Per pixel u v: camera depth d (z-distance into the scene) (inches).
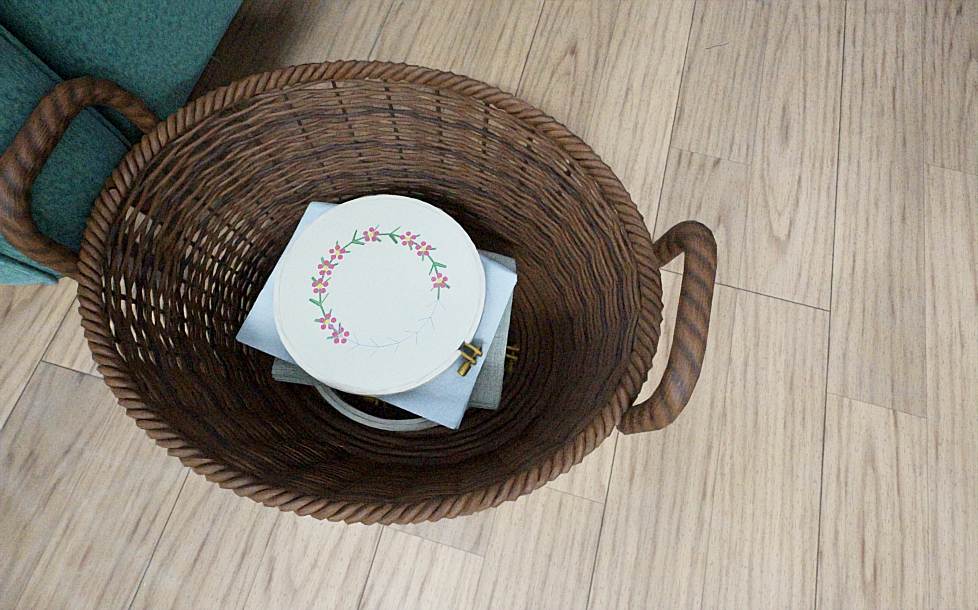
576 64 22.79
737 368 18.31
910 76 22.59
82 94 10.54
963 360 18.41
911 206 20.46
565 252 15.91
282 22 23.58
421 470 16.04
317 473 12.48
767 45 23.16
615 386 11.19
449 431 17.28
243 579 16.10
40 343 18.59
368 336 14.16
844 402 17.92
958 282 19.40
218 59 22.87
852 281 19.41
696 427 17.64
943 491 16.97
